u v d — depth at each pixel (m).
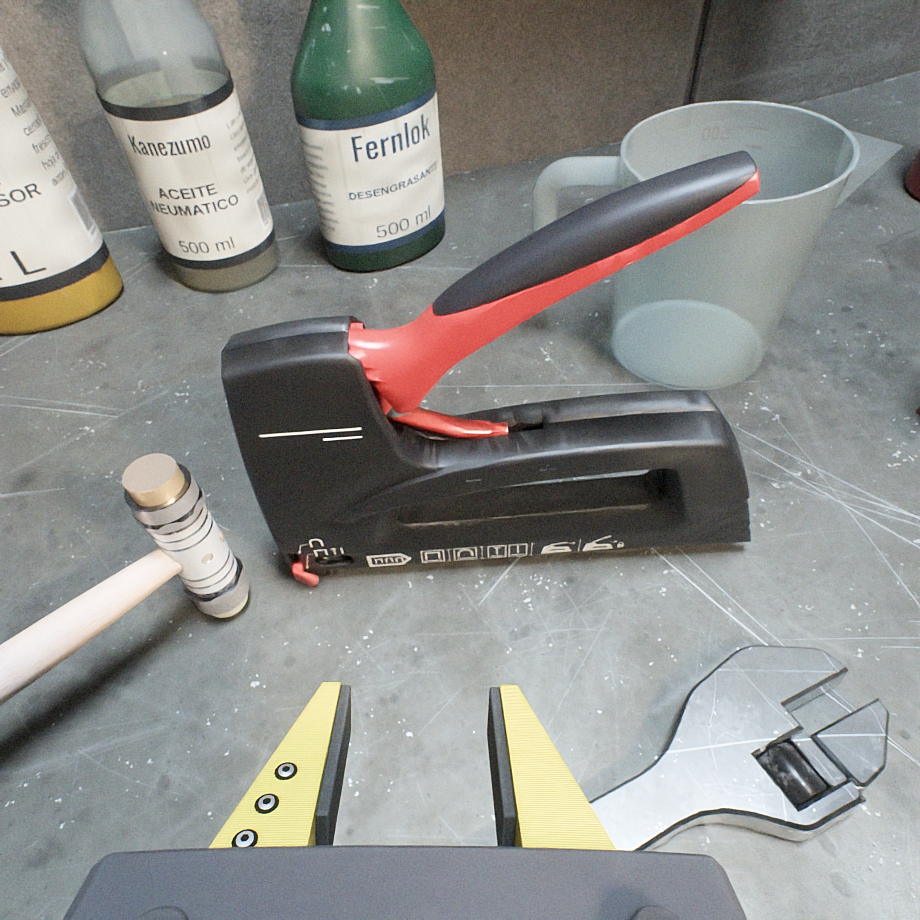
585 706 0.259
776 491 0.320
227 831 0.106
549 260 0.195
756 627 0.276
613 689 0.263
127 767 0.256
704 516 0.276
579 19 0.511
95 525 0.331
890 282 0.416
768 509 0.313
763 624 0.277
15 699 0.277
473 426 0.253
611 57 0.535
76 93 0.471
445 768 0.248
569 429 0.250
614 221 0.189
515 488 0.289
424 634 0.282
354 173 0.411
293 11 0.465
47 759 0.261
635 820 0.224
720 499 0.267
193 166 0.394
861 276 0.422
